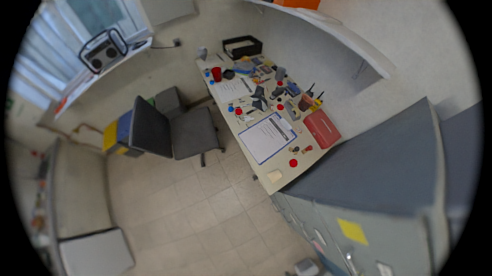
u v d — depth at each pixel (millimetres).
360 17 254
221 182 1239
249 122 723
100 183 898
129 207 997
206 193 1180
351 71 452
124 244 710
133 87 864
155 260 751
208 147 941
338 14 330
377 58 205
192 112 1071
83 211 491
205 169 1292
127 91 848
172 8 494
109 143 822
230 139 1456
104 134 860
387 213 89
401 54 190
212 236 977
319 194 323
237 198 1171
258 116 743
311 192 378
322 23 267
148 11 422
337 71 530
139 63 733
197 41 887
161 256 792
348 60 435
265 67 942
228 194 1187
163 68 924
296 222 589
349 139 639
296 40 662
